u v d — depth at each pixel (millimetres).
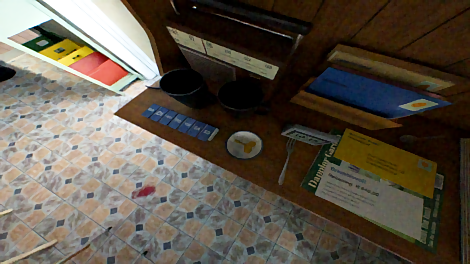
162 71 281
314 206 220
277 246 830
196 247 823
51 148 1067
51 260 789
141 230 854
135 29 1028
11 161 1021
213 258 802
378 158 247
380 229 208
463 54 172
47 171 995
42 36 1079
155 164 1026
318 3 186
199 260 798
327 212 217
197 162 1036
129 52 1060
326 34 219
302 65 303
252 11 139
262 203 926
